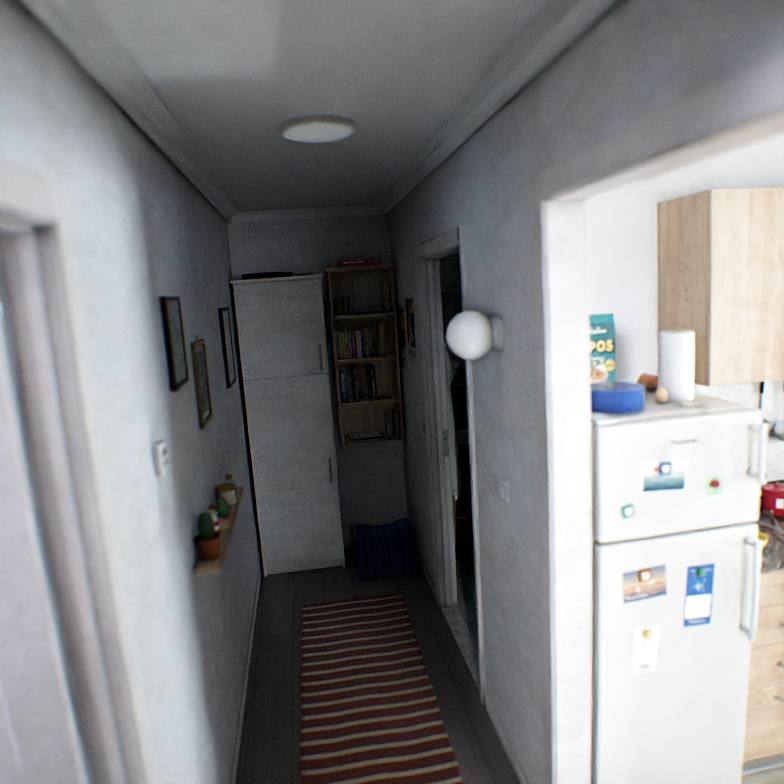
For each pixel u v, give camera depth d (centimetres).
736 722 204.0
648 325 245.4
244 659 307.3
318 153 255.4
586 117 136.0
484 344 204.1
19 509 113.7
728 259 210.7
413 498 432.6
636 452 182.3
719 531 191.1
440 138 238.5
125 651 126.7
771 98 80.9
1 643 117.1
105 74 138.7
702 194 210.5
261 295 391.7
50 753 121.9
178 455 201.7
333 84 171.8
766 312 215.9
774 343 218.3
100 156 142.9
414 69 164.1
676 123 102.2
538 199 164.0
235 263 419.6
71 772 123.2
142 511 153.5
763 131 91.1
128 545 139.4
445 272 440.5
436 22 135.1
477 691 287.1
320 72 161.6
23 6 102.9
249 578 362.7
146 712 134.3
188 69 151.9
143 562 149.9
